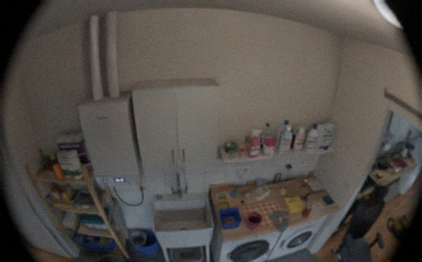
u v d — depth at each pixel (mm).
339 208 1707
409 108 834
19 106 1114
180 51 1381
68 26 1060
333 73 1668
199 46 1387
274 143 1655
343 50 1535
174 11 1221
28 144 1279
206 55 1429
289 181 2107
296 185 2085
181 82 1373
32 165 1321
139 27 1229
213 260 2127
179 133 1400
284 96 1704
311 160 2158
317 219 1809
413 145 2397
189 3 1040
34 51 1042
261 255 1867
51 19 637
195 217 2059
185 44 1361
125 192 1906
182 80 1430
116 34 1213
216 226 1789
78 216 1769
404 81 867
